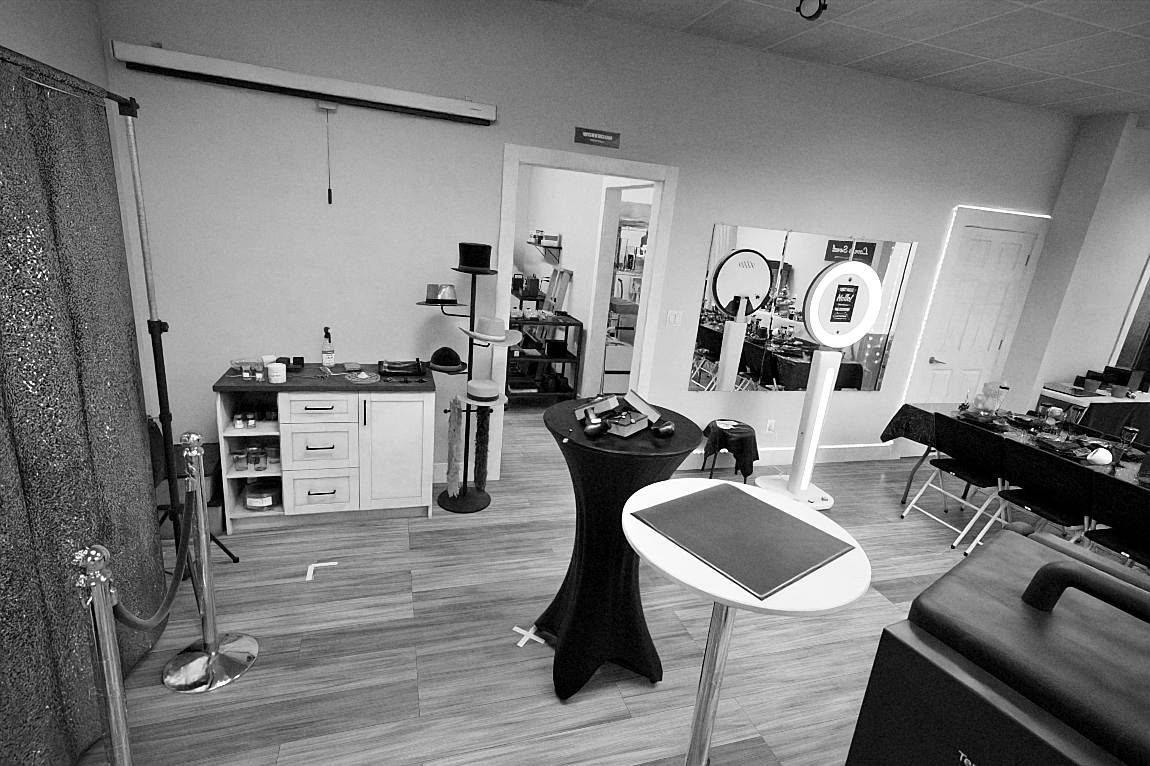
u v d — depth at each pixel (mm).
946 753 390
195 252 3016
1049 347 4846
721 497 1583
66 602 1644
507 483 3899
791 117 3831
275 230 3097
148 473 2111
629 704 2192
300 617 2481
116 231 1868
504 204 3406
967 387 5128
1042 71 3581
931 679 396
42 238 1456
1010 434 3594
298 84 2868
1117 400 4874
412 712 2068
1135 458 3362
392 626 2476
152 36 2715
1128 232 5152
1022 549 522
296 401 2916
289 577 2732
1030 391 4954
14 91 1374
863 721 444
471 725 2038
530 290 6271
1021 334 5023
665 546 1318
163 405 2275
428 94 3130
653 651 2307
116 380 1877
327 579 2742
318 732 1961
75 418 1598
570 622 2225
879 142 4097
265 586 2655
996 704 363
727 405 4373
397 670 2247
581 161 3472
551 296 6239
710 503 1543
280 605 2542
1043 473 3223
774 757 2034
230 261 3076
